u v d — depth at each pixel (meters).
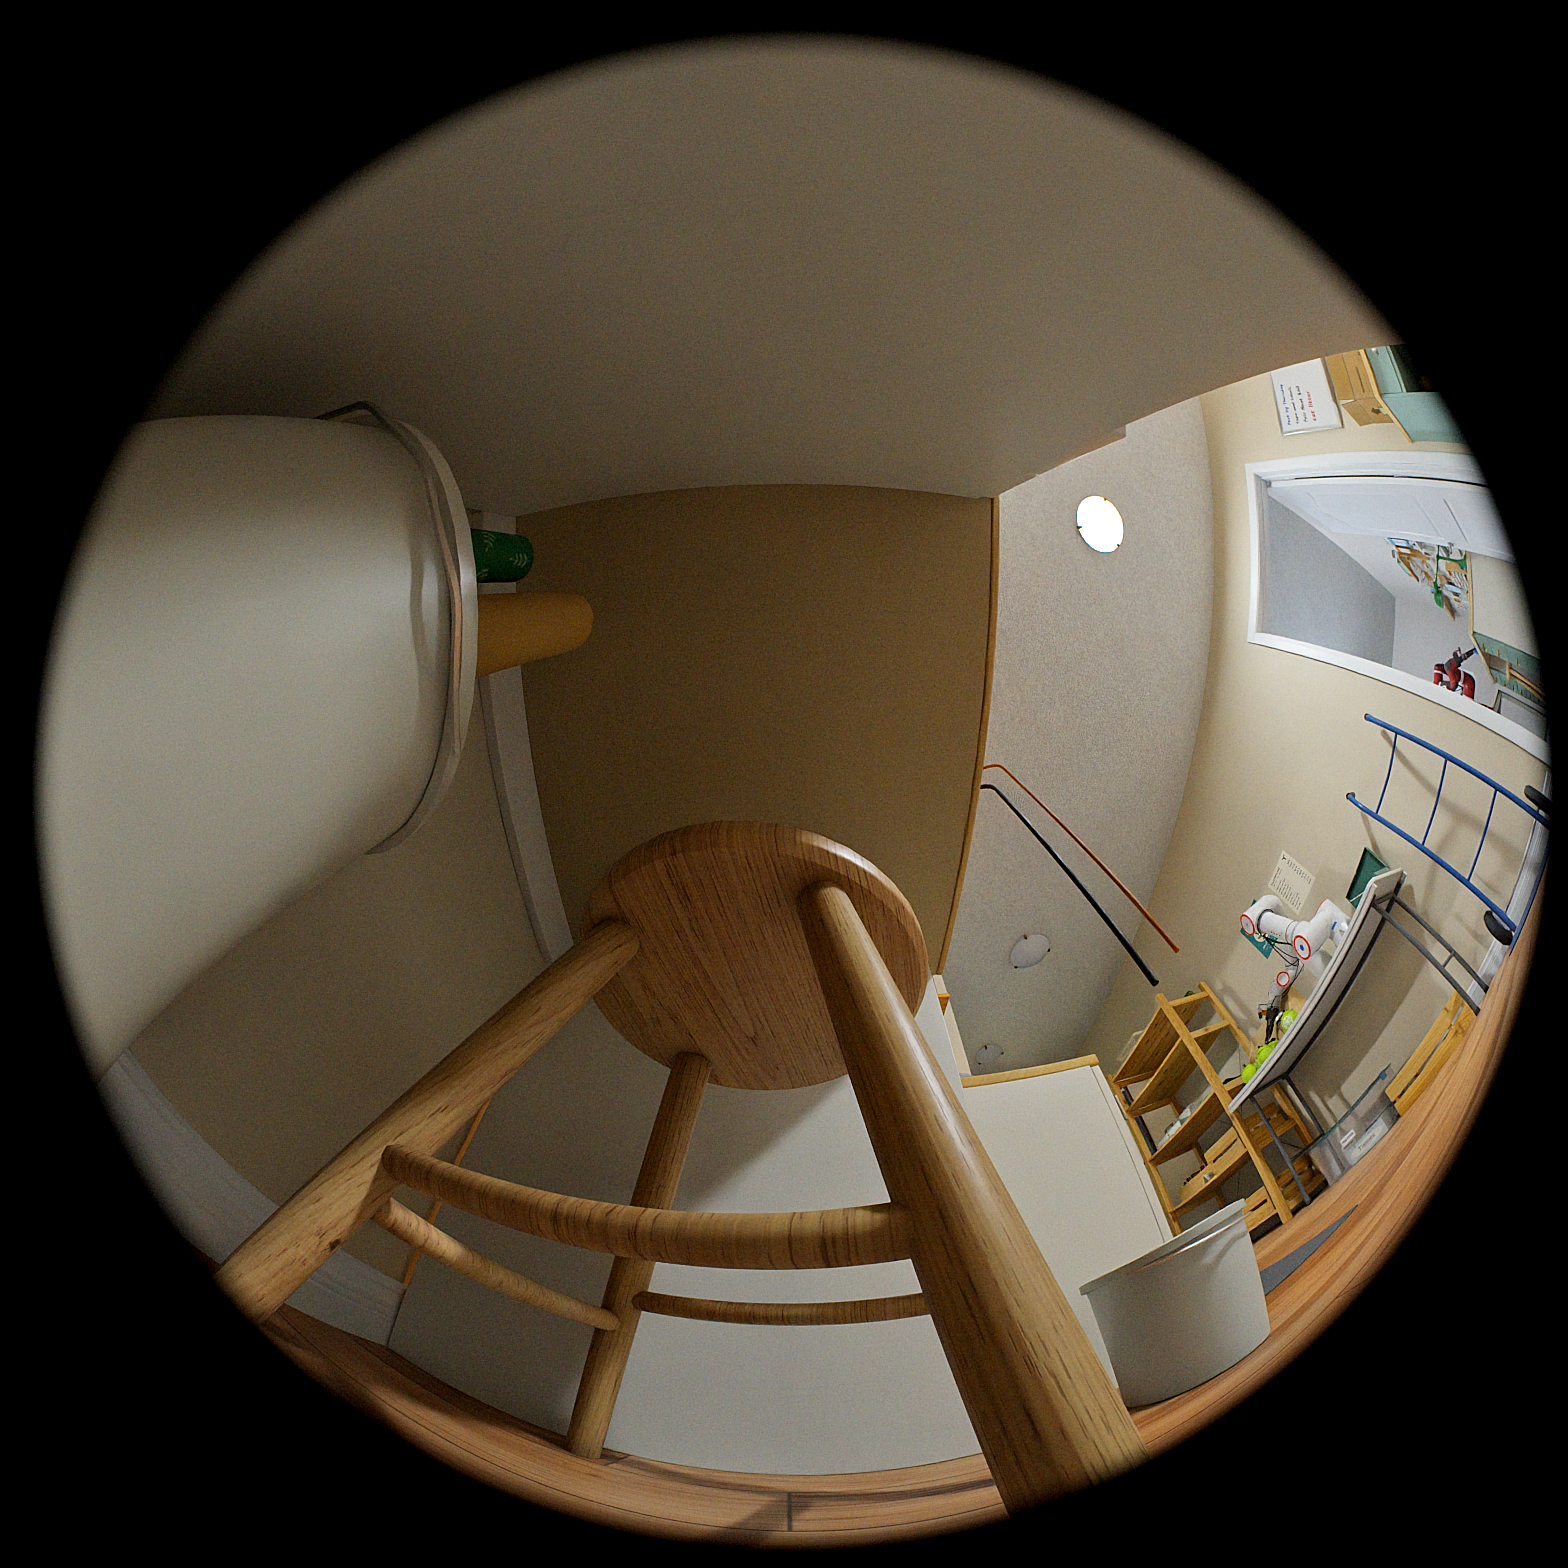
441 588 0.128
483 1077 0.181
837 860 0.320
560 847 0.674
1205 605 1.962
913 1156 0.104
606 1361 0.139
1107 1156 0.425
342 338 0.060
